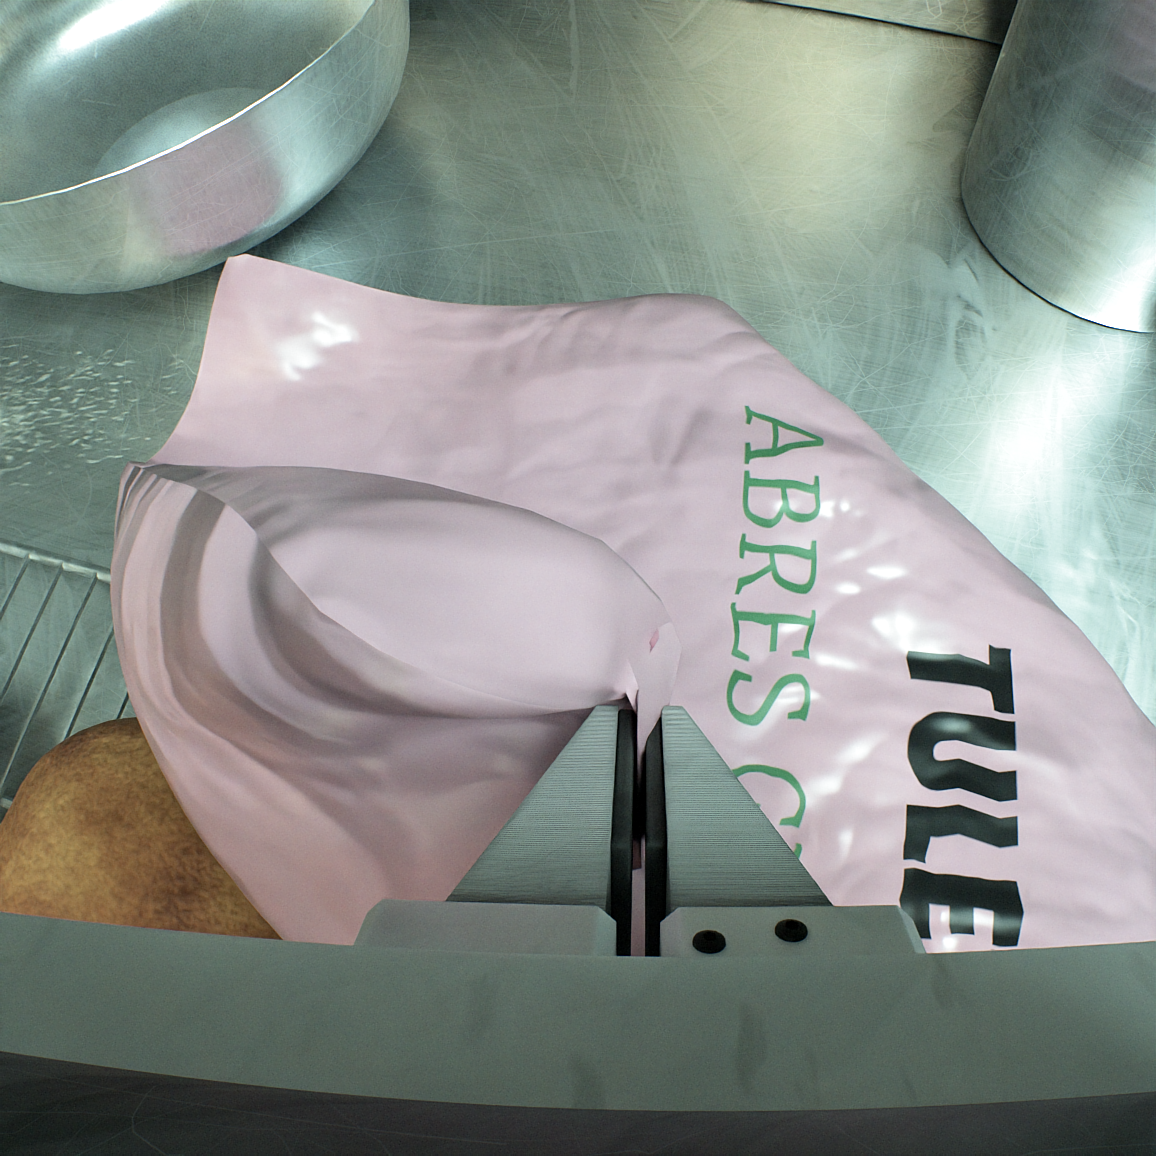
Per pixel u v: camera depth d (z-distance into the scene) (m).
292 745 0.133
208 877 0.195
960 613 0.237
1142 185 0.259
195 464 0.300
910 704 0.228
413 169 0.364
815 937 0.069
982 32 0.377
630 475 0.266
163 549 0.131
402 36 0.306
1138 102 0.240
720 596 0.246
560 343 0.297
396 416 0.310
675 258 0.337
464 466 0.292
